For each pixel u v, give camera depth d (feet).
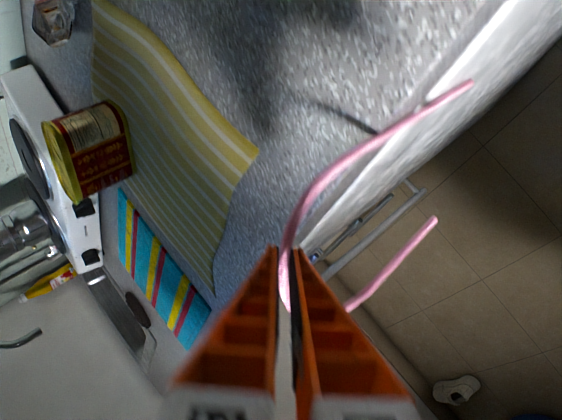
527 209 3.471
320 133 0.805
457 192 3.940
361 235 5.233
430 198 4.209
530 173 3.307
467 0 0.493
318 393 0.258
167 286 2.002
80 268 2.732
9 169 2.773
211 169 1.167
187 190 1.346
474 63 0.811
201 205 1.321
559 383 3.962
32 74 1.978
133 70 1.242
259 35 0.795
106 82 1.437
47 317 4.376
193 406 0.233
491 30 0.668
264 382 0.313
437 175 4.020
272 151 0.939
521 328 4.061
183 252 1.639
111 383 4.284
